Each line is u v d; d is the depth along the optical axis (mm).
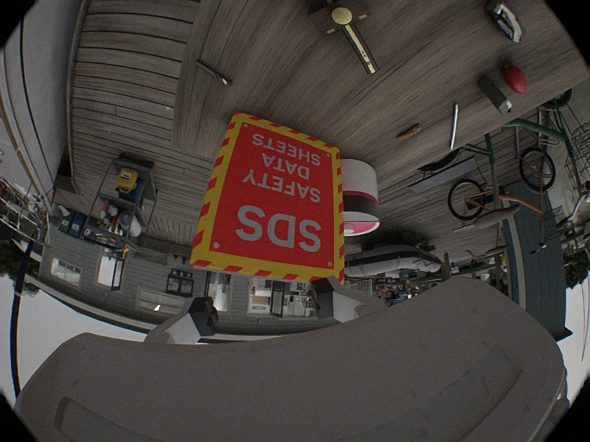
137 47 627
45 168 1027
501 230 2723
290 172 354
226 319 6358
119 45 551
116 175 2042
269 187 325
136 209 1643
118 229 1936
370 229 514
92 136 1262
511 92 148
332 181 393
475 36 105
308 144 400
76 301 3132
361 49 180
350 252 5053
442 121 298
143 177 1820
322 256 326
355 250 4824
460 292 53
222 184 292
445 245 4083
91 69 600
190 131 402
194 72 258
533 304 809
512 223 1326
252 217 296
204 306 89
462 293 52
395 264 2729
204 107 339
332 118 359
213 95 312
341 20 125
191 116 359
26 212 1462
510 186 1396
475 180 1583
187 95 305
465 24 97
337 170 411
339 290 90
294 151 376
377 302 74
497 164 1231
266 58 244
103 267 7511
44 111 551
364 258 2877
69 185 2390
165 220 3737
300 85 293
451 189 1741
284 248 302
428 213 2532
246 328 6629
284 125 389
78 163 1647
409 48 184
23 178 693
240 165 315
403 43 180
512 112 184
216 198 281
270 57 242
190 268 6244
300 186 353
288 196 335
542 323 587
